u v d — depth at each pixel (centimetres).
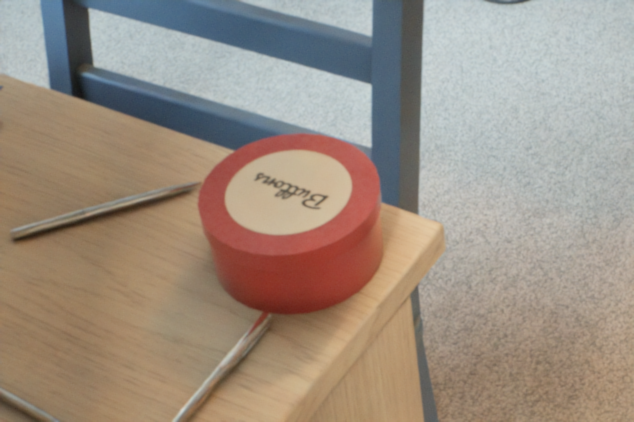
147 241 98.9
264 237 91.1
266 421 88.5
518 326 195.2
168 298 95.3
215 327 93.6
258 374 90.9
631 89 227.6
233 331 93.3
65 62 130.5
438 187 213.2
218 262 93.8
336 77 230.6
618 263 202.7
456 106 225.3
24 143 106.1
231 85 229.9
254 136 126.7
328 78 230.5
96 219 100.4
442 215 209.3
